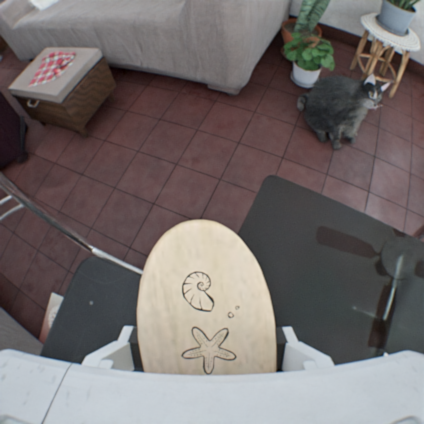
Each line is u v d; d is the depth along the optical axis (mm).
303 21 1276
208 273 130
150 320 126
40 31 1222
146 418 78
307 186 1176
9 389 76
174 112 1370
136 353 135
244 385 96
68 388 85
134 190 1214
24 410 69
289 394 90
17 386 79
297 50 1233
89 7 1162
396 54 1425
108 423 73
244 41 991
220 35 968
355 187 1163
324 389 90
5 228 1187
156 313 127
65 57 1108
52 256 1119
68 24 1129
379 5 1197
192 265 130
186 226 131
